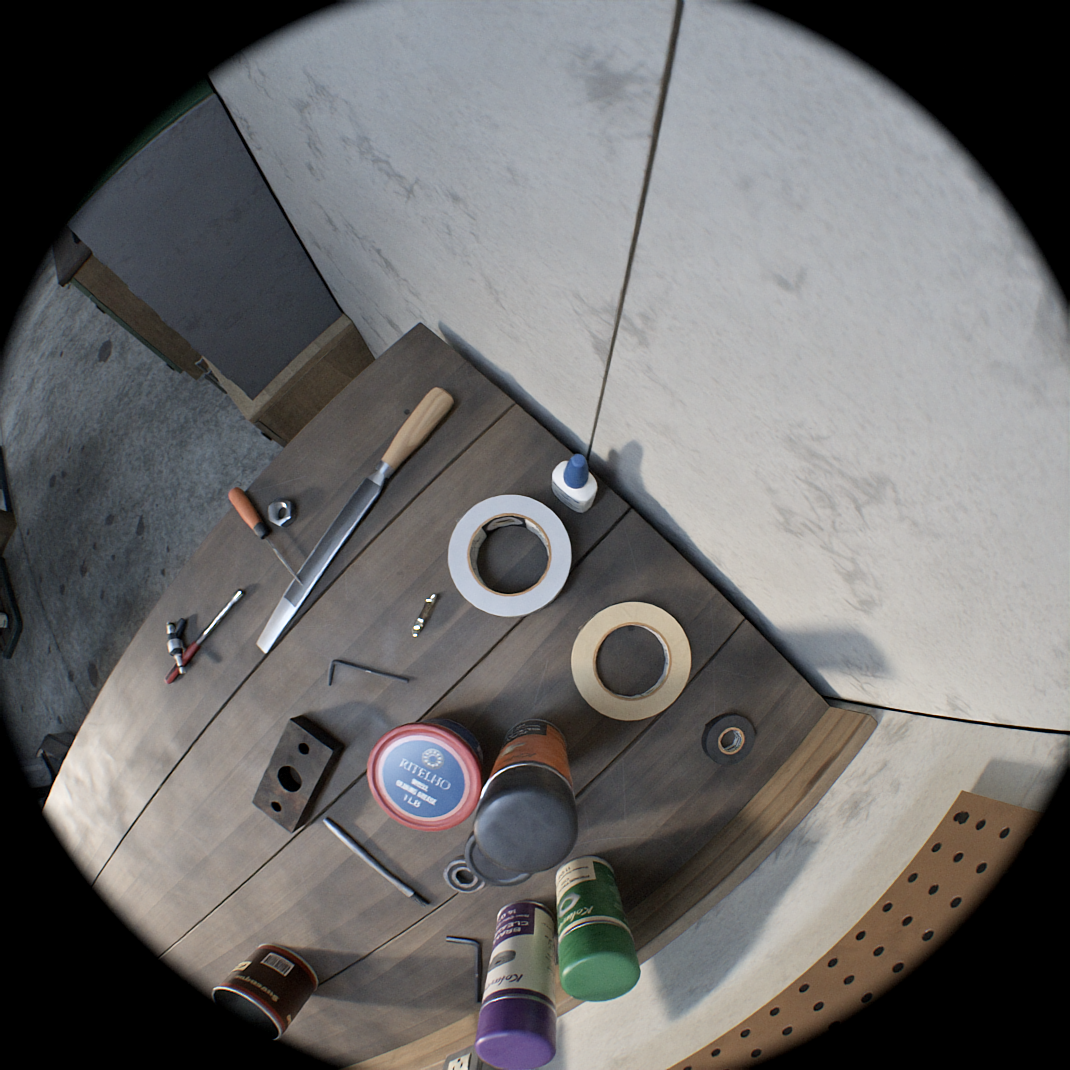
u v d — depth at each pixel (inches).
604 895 15.26
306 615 20.94
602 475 24.28
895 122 3.35
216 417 61.90
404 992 17.18
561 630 20.80
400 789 16.47
